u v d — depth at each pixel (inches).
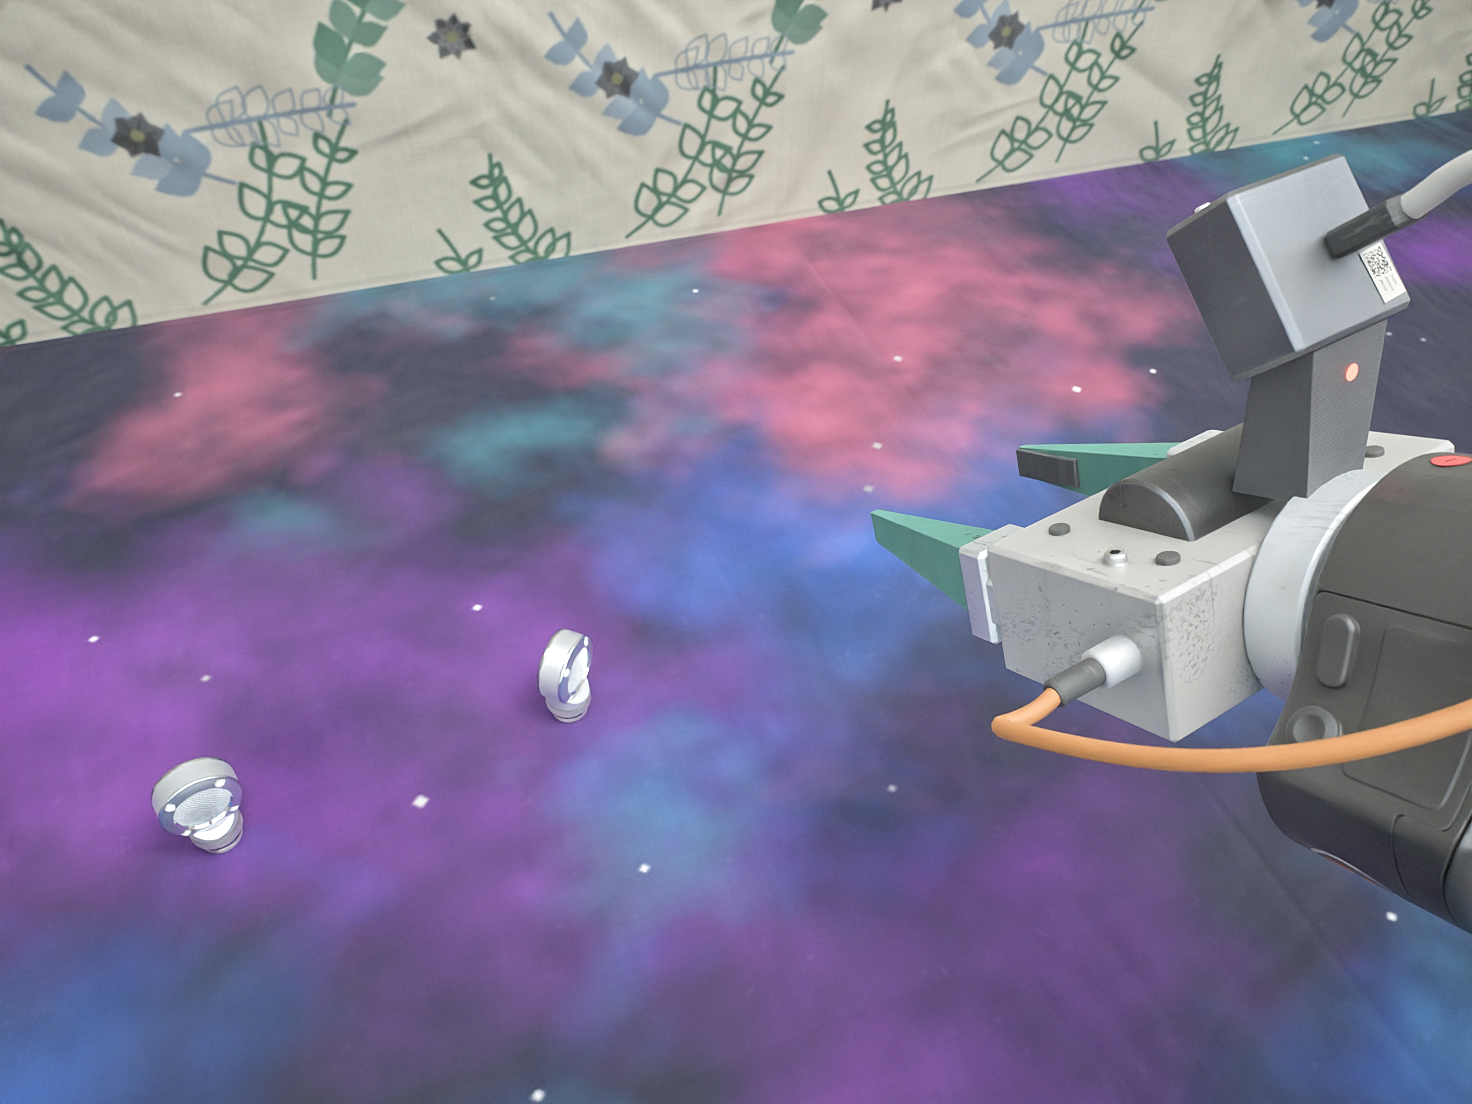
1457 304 35.07
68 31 26.68
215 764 19.76
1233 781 22.41
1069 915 20.29
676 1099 17.89
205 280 32.14
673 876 20.62
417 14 29.08
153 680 23.44
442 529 26.83
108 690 23.23
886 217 37.96
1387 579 9.53
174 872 20.41
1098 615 11.33
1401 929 20.29
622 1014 18.82
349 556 26.11
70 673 23.51
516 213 34.02
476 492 27.78
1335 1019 19.10
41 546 26.07
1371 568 9.68
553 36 30.67
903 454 29.25
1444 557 9.21
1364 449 11.09
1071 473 16.39
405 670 23.81
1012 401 30.97
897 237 37.05
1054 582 11.76
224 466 28.19
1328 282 10.14
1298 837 10.39
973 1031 18.78
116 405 29.77
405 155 31.58
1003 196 39.22
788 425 29.97
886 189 38.16
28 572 25.48
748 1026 18.73
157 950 19.38
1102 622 11.31
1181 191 39.83
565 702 21.97
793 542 26.84
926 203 38.72
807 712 23.32
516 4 29.75
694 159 34.82
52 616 24.59
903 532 15.28
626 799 21.74
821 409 30.49
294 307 33.22
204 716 22.84
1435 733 7.71
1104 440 29.88
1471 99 45.02
